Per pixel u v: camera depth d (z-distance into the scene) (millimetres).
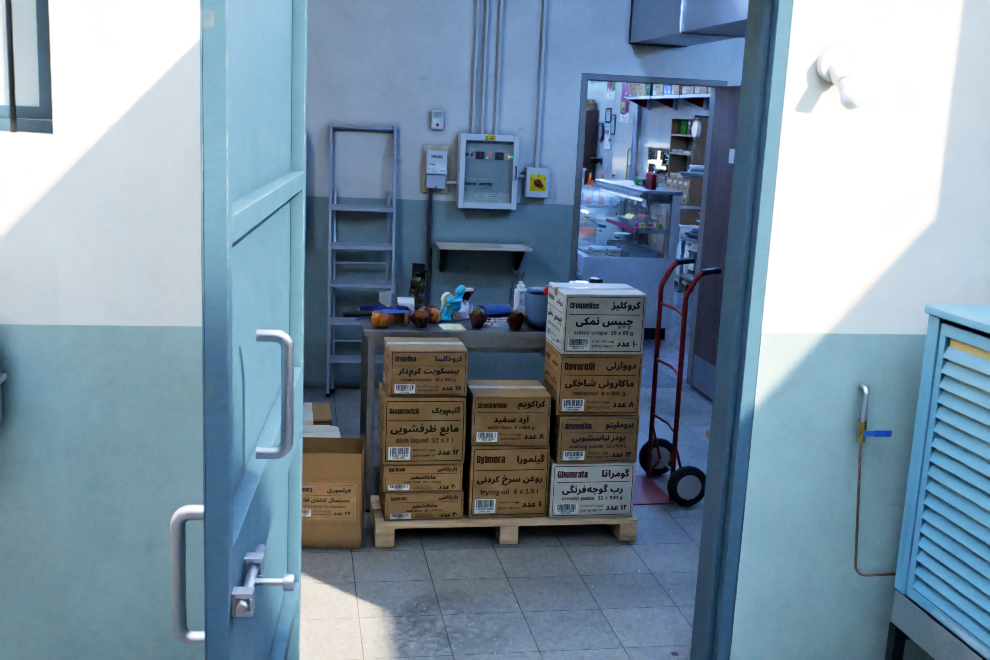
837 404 2981
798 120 2794
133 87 2501
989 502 2597
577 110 6971
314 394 6865
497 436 4521
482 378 7229
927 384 2841
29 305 2560
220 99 1382
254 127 1889
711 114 7278
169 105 2522
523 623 3873
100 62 2478
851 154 2839
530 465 4585
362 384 5301
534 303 4852
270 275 2197
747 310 2895
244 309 1826
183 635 1594
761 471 2982
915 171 2880
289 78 2466
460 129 6867
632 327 4515
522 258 6936
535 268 7137
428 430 4461
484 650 3664
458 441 4497
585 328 4478
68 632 2738
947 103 2856
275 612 2486
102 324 2598
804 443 2988
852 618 3130
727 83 7107
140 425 2662
